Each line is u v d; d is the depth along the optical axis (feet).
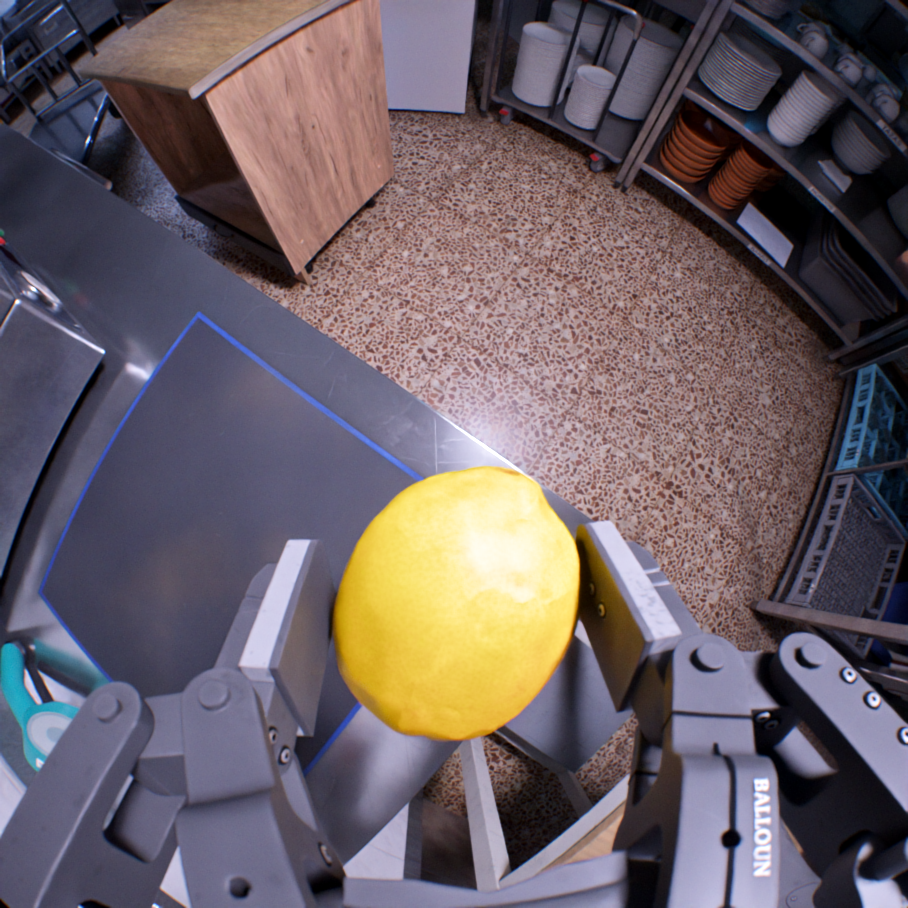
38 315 0.809
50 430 1.052
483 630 0.229
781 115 2.553
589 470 4.171
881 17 2.774
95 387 1.208
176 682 1.062
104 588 1.091
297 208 3.306
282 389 1.234
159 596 1.106
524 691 0.246
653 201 4.810
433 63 3.968
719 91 2.755
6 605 1.035
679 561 4.070
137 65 1.598
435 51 3.776
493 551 0.243
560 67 3.714
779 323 4.643
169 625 1.094
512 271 4.481
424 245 4.480
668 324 4.498
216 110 1.872
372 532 0.274
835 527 3.380
